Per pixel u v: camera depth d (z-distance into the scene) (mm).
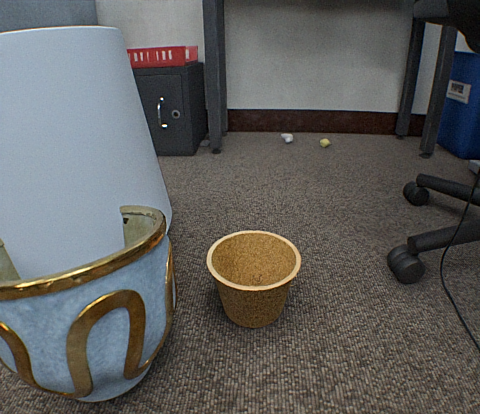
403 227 641
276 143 1183
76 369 232
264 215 697
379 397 324
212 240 614
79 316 222
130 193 404
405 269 467
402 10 1057
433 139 998
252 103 1284
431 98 955
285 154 1067
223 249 451
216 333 415
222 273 456
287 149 1116
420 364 356
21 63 274
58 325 220
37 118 297
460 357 358
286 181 862
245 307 390
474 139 984
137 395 334
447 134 1106
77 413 311
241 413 317
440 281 488
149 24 1149
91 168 350
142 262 266
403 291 473
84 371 235
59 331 221
